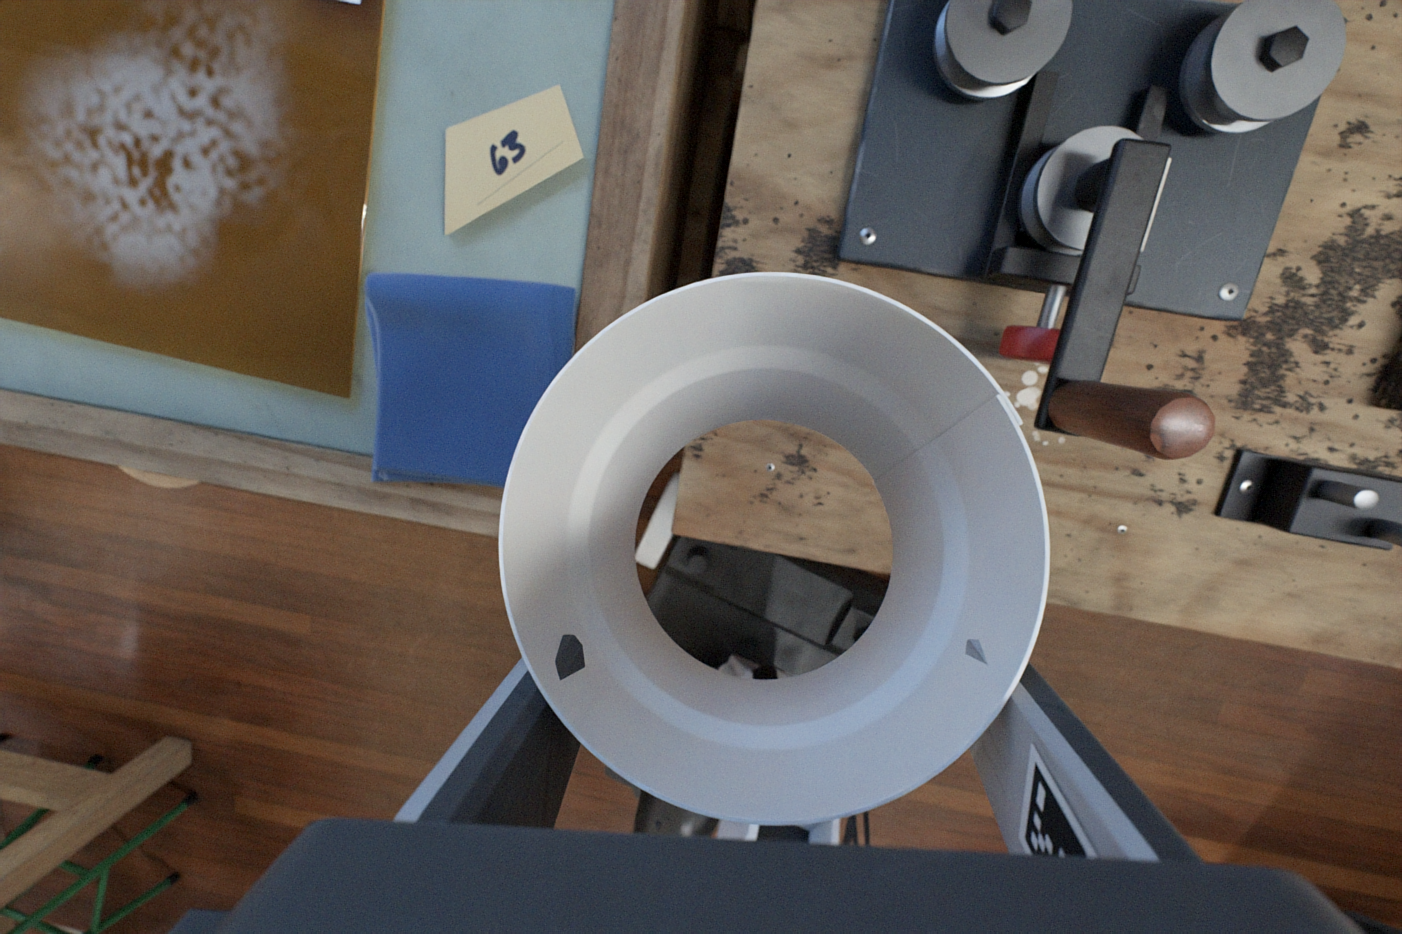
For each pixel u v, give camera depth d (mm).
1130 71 332
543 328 410
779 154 368
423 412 436
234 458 464
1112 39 330
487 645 1450
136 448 470
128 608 1522
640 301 413
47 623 1553
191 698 1560
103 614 1532
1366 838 1346
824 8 350
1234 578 394
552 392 111
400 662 1481
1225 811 1364
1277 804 1349
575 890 52
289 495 466
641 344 124
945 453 134
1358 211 346
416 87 405
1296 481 357
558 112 392
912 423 141
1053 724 87
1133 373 375
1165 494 388
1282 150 333
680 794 99
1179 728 1334
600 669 131
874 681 142
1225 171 338
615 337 115
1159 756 1351
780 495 411
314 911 52
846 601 1144
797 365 148
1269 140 333
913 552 167
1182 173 340
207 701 1557
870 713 130
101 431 470
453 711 1496
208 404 465
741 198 375
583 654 123
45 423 473
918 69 342
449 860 56
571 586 140
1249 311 362
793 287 112
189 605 1504
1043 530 96
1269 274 357
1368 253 350
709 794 102
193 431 463
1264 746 1325
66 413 470
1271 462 373
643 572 1375
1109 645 1311
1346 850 1356
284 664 1513
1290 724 1309
